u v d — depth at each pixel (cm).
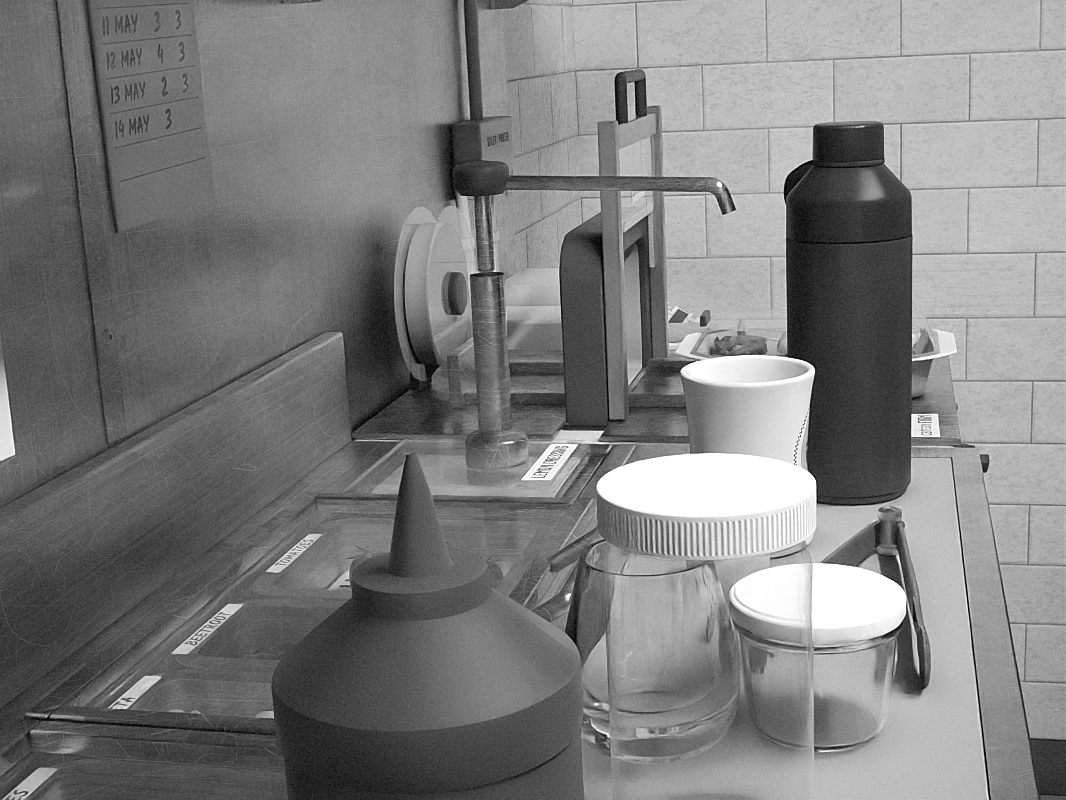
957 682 80.1
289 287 126.9
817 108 233.3
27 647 85.5
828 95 232.5
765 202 238.5
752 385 97.2
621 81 138.8
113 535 94.9
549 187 111.2
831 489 110.4
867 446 109.2
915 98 229.6
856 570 76.8
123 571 96.1
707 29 234.3
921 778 70.1
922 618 83.7
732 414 98.2
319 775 36.9
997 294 233.6
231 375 116.0
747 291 242.4
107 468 94.2
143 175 101.7
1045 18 222.7
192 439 105.5
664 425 136.1
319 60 133.2
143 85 101.6
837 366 108.1
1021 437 237.8
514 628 38.3
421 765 35.9
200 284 110.7
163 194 104.5
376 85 147.7
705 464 64.6
